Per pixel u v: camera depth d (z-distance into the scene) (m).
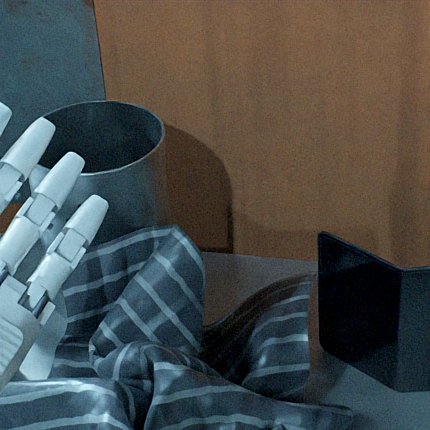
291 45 0.901
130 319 0.811
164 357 0.740
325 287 0.836
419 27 0.870
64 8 0.925
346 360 0.856
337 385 0.840
